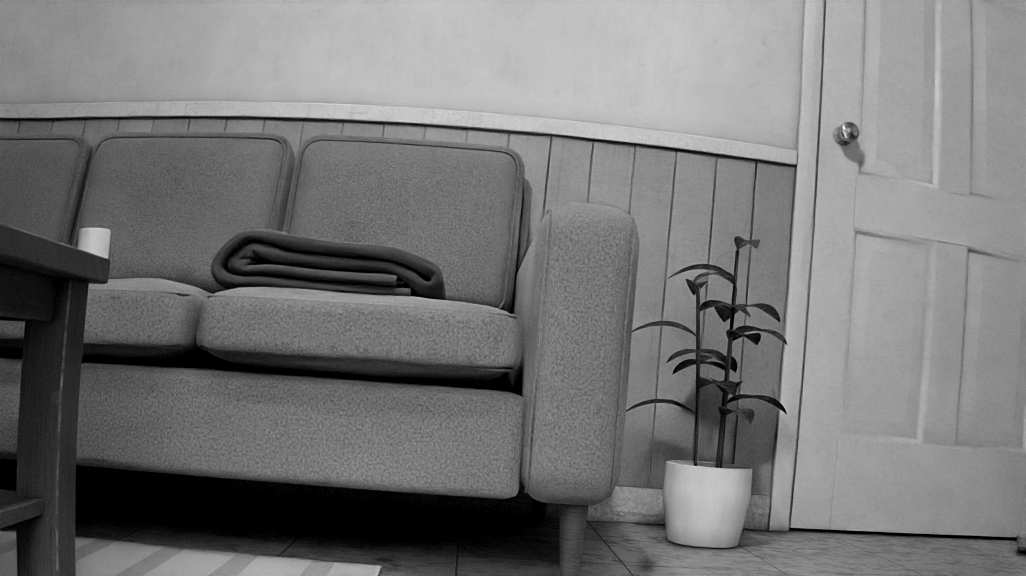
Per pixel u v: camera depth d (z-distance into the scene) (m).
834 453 2.525
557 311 1.494
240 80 2.175
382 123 2.251
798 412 2.498
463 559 1.724
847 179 2.490
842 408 2.526
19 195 1.827
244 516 1.929
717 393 2.449
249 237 1.523
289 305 1.404
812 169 2.456
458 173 2.039
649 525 2.407
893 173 2.525
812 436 2.511
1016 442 2.639
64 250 0.878
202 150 1.927
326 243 1.551
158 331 1.365
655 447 2.428
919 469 2.574
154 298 1.359
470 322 1.459
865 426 2.546
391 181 1.998
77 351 0.993
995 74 2.563
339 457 1.461
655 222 2.394
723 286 2.436
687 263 2.416
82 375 1.368
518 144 2.318
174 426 1.406
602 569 1.755
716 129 2.415
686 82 2.393
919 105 2.522
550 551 1.899
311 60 2.208
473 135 2.296
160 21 2.115
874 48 2.492
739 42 2.412
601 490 1.532
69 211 1.877
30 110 2.043
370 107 2.230
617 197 2.373
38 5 2.038
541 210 2.340
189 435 1.411
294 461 1.447
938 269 2.553
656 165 2.386
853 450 2.535
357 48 2.229
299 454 1.448
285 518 1.966
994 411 2.613
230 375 1.427
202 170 1.920
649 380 2.415
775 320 2.467
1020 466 2.635
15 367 1.342
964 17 2.532
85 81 2.086
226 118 2.172
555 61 2.327
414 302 1.468
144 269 1.877
